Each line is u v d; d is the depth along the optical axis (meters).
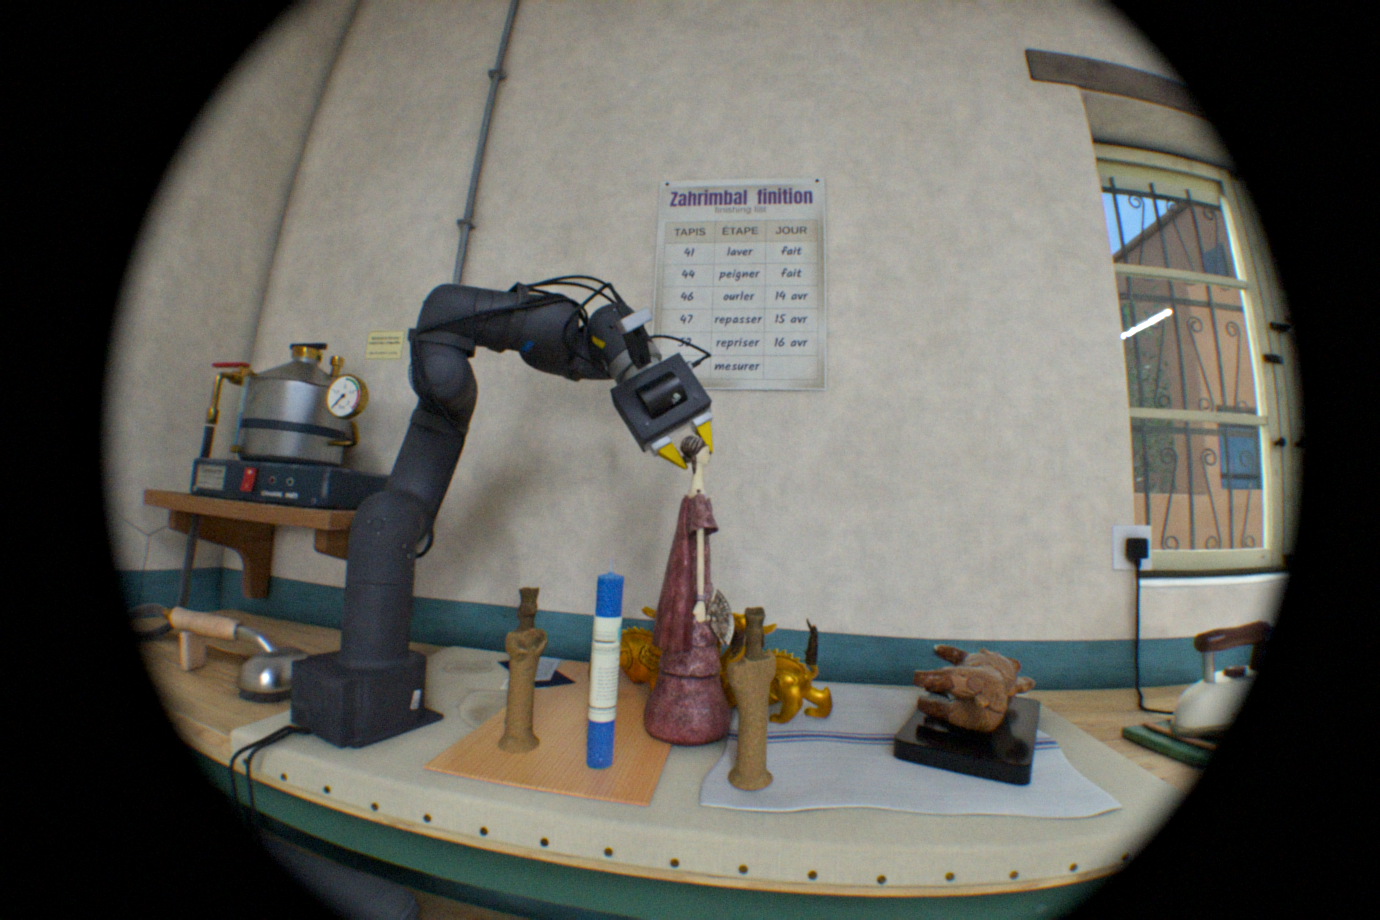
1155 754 0.561
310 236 1.186
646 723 0.628
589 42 1.181
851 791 0.503
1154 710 0.697
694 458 0.677
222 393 1.075
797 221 1.050
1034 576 0.909
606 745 0.531
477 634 0.999
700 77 1.132
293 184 1.220
